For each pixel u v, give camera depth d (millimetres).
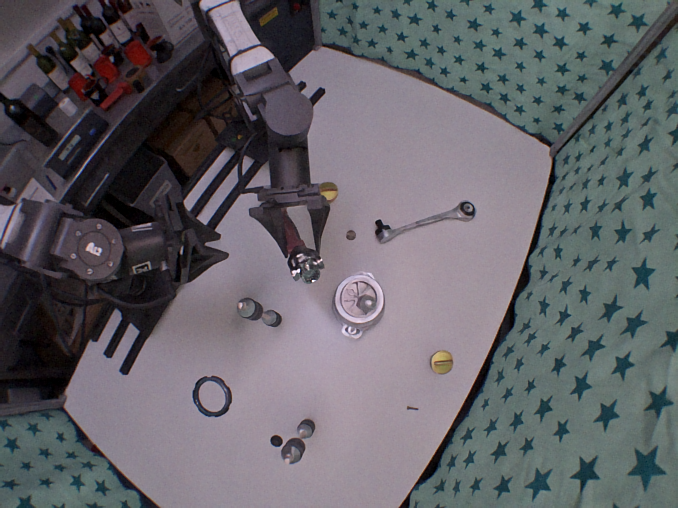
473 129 829
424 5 659
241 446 589
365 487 560
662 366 199
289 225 511
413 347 654
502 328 743
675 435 151
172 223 314
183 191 758
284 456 380
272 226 419
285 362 648
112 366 637
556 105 692
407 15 704
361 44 877
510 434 409
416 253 717
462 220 741
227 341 662
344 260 715
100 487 477
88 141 843
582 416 279
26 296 810
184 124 1452
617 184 425
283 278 704
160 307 659
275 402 621
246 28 365
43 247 227
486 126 834
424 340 658
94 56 951
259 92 366
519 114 792
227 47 365
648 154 345
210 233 420
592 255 449
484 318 668
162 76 970
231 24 359
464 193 764
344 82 889
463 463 472
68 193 838
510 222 738
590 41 477
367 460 580
